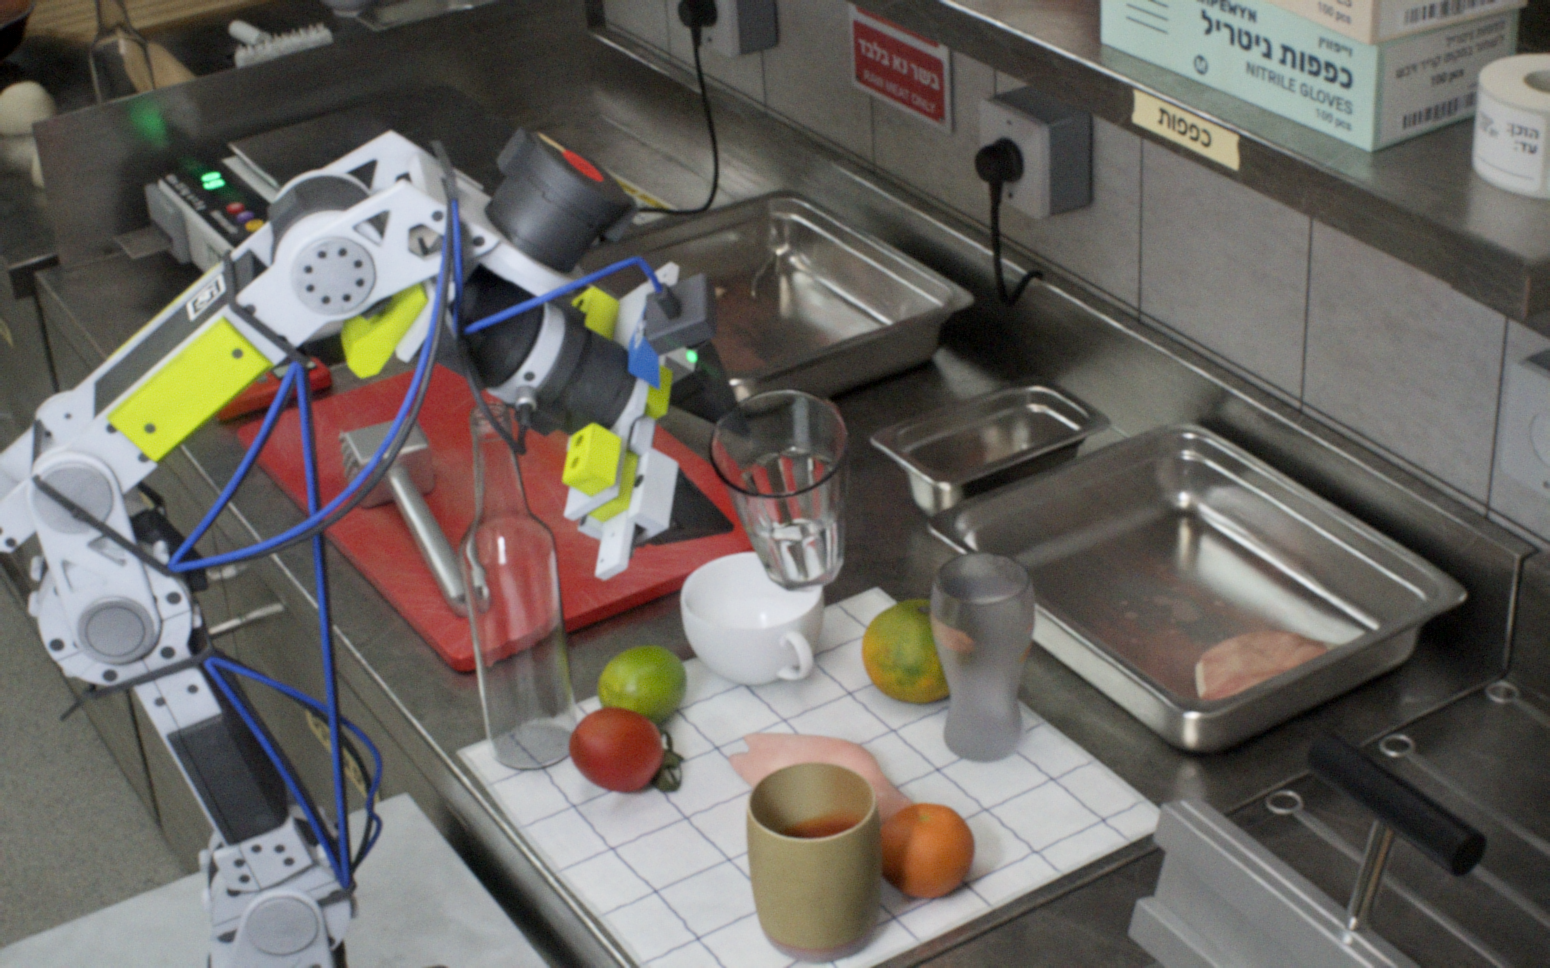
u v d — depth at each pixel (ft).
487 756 5.523
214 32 10.121
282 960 4.639
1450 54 4.464
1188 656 5.688
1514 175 4.245
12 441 9.582
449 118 8.092
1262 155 4.542
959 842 4.926
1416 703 5.469
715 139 7.934
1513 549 5.403
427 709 5.705
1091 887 4.995
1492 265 4.090
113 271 8.028
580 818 5.304
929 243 7.208
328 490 6.543
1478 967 4.690
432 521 6.202
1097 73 4.917
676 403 4.520
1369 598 5.737
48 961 5.257
